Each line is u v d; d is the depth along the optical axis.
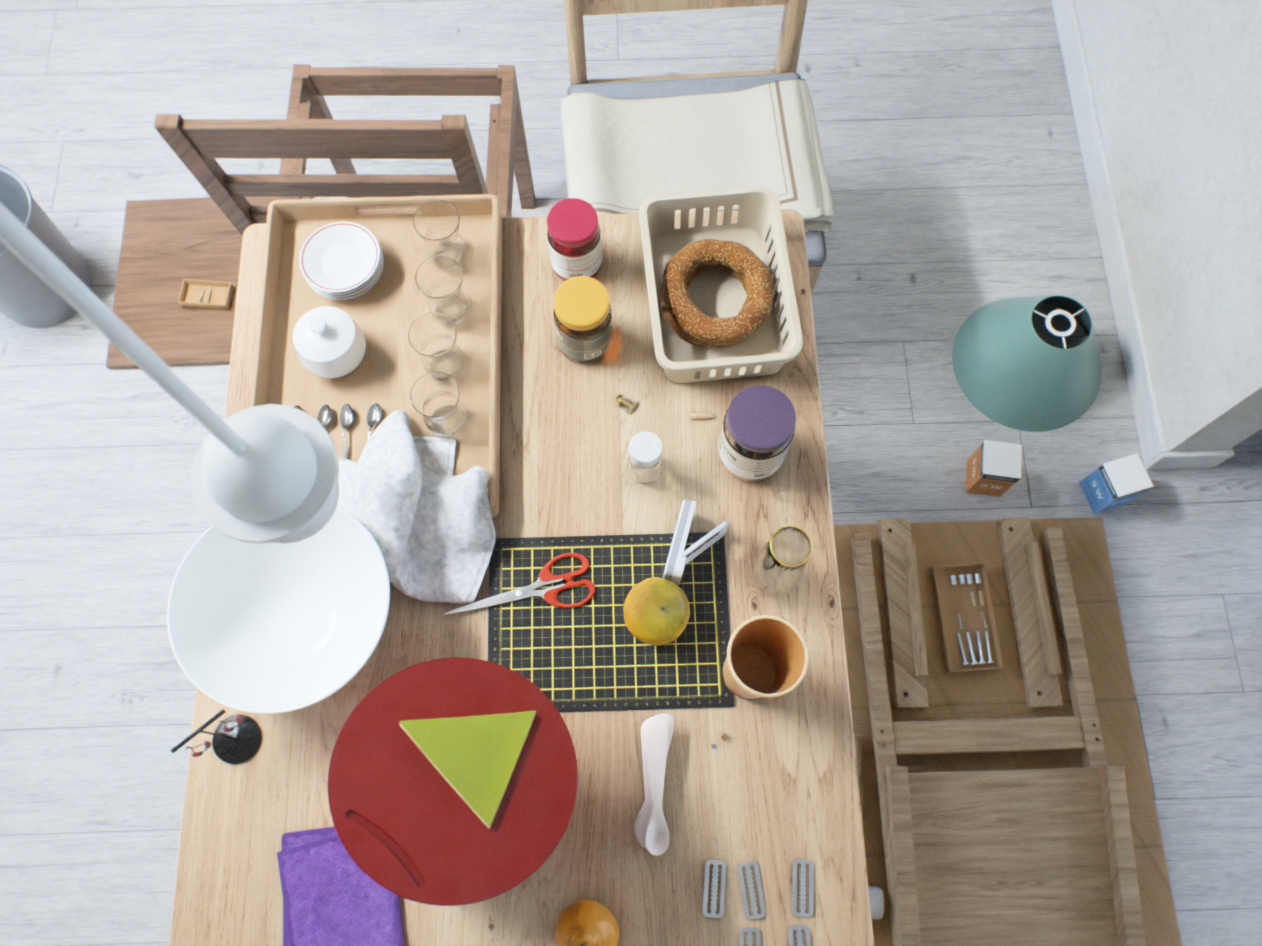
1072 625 1.970
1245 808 1.905
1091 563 2.050
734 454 1.249
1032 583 2.014
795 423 1.215
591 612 1.267
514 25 2.489
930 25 2.484
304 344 1.301
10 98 2.426
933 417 2.157
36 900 1.863
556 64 2.452
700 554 1.290
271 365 1.371
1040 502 2.097
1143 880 1.862
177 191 2.343
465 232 1.436
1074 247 2.286
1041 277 2.262
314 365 1.310
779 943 1.149
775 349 1.380
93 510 2.100
